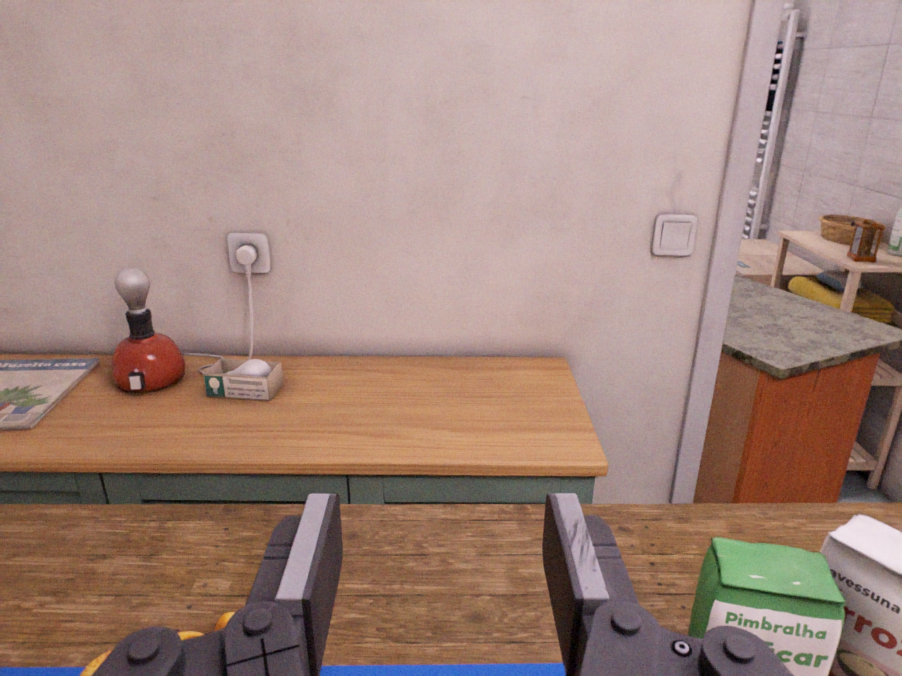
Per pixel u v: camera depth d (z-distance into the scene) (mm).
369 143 1225
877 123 2382
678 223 1264
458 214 1277
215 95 1193
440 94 1190
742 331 1639
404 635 685
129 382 1201
